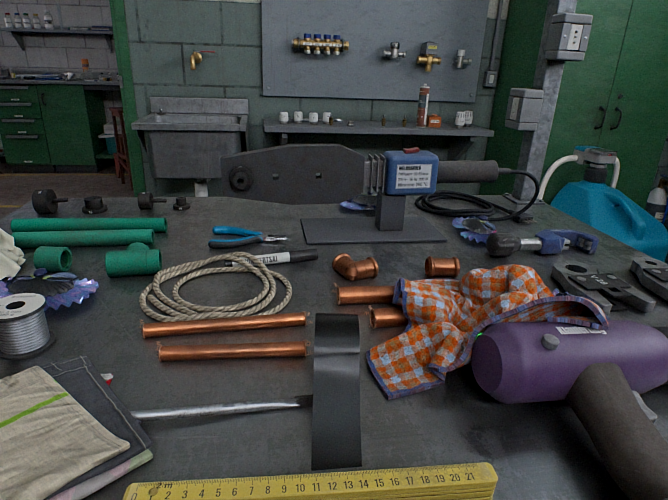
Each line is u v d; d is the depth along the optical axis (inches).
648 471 11.32
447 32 94.24
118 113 152.37
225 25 87.88
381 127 90.02
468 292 19.89
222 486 10.85
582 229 33.71
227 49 89.62
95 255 25.84
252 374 16.64
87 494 11.54
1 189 155.37
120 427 13.34
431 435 14.21
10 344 16.66
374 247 28.68
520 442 14.05
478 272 20.27
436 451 13.61
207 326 18.73
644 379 14.89
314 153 28.28
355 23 90.77
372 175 29.24
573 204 78.86
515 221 34.72
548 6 34.85
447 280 22.47
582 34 33.10
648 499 11.07
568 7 33.85
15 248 24.35
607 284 22.88
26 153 173.03
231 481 11.00
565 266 25.33
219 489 10.77
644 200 98.04
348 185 29.45
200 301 21.46
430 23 93.01
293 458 13.17
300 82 93.56
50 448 12.38
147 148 80.87
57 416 13.51
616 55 84.18
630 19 81.77
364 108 98.51
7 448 12.30
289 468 12.83
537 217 36.02
